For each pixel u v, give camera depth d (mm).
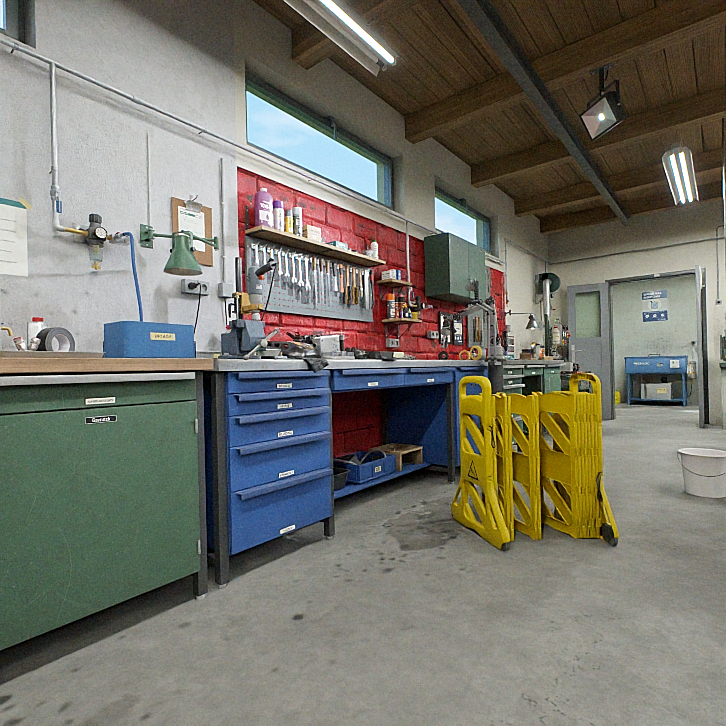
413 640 1412
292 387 2053
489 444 2172
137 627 1521
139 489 1499
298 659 1332
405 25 2989
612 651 1335
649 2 2844
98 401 1407
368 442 3575
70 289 1956
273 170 2860
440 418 3378
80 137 1999
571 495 2220
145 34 2236
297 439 2025
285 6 2810
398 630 1468
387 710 1125
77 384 1363
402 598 1671
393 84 3607
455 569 1900
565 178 5504
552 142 4575
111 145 2100
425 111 3928
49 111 1908
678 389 9099
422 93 3734
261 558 2058
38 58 1831
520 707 1125
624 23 2991
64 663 1339
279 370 2016
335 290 3198
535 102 3343
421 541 2212
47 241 1893
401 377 2747
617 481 3253
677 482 3188
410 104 3886
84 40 2019
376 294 3698
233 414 1804
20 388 1253
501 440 2242
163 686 1231
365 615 1562
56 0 1937
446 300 4580
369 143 3832
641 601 1611
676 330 9107
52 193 1853
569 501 2306
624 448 4504
